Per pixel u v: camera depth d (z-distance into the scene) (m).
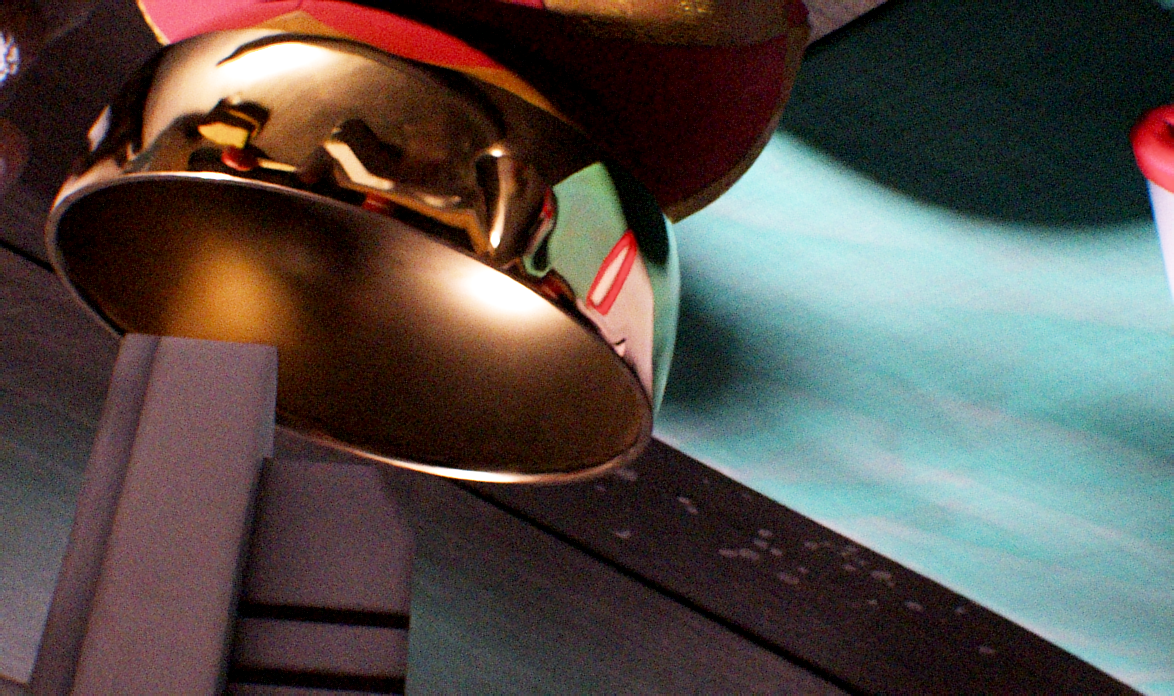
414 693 0.629
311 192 0.297
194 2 0.345
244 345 0.107
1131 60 0.377
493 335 0.381
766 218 0.459
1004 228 0.436
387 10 0.319
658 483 0.608
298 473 0.105
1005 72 0.391
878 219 0.447
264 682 0.094
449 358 0.383
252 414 0.102
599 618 0.666
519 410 0.375
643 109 0.335
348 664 0.095
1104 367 0.474
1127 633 0.600
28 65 0.417
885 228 0.449
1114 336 0.461
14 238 0.585
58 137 0.525
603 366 0.366
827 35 0.399
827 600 0.650
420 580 0.636
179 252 0.370
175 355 0.105
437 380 0.382
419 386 0.382
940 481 0.549
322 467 0.106
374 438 0.379
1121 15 0.367
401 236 0.382
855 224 0.451
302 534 0.102
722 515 0.615
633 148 0.343
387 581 0.099
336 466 0.106
